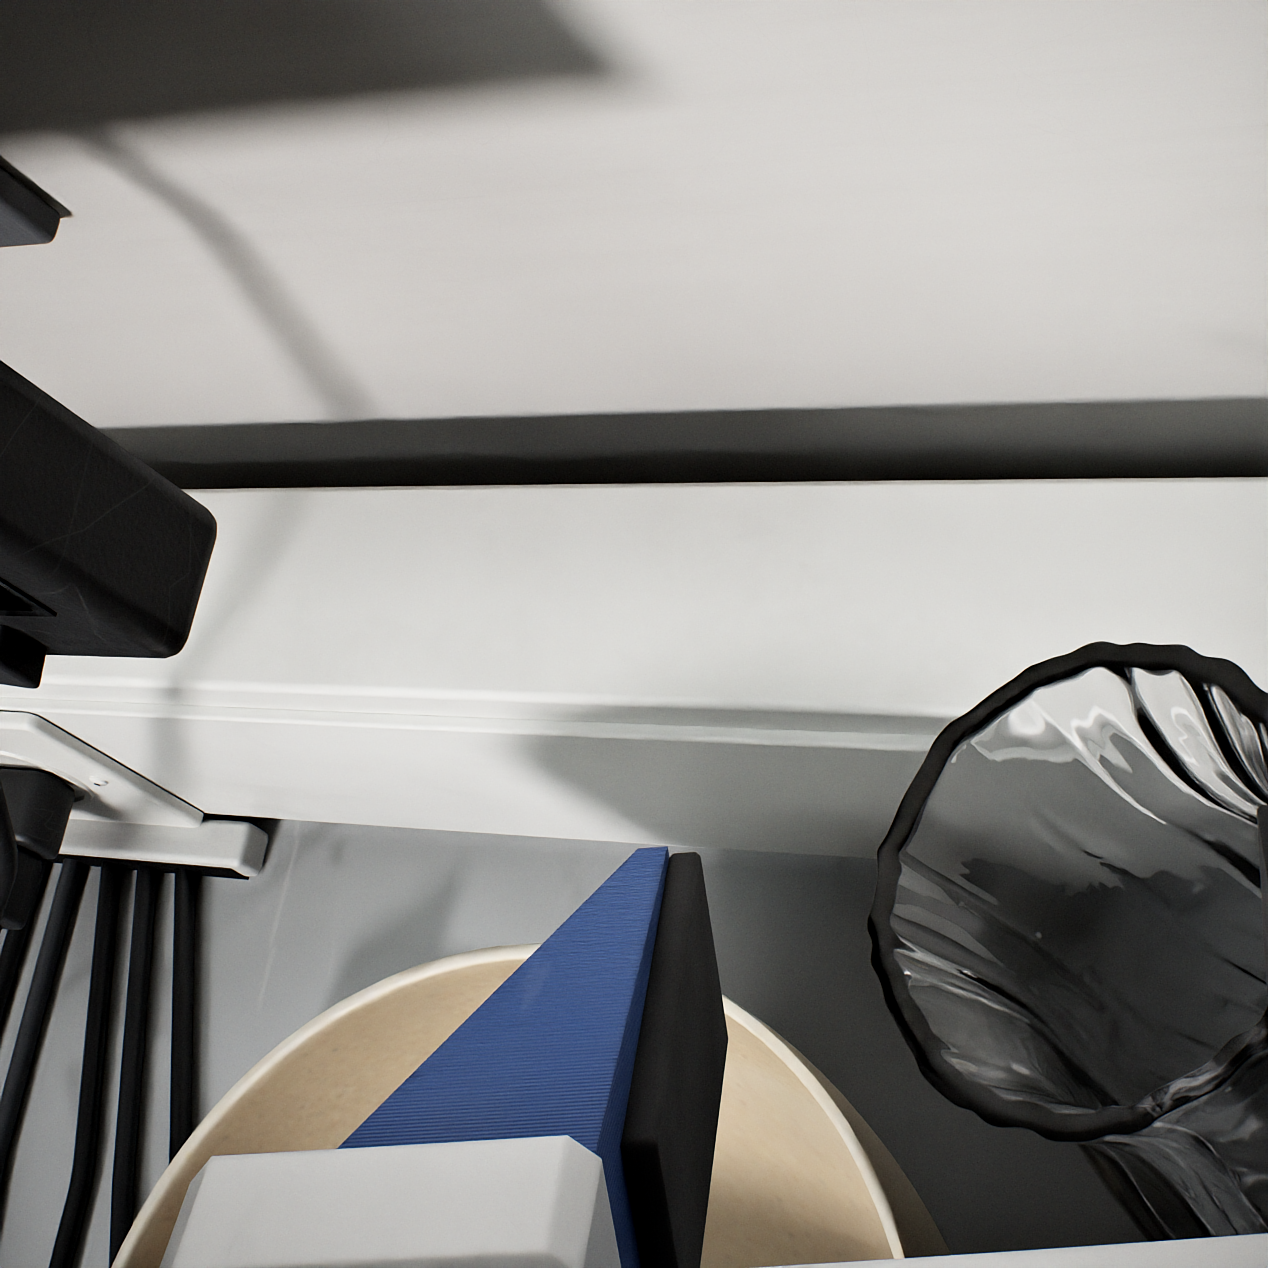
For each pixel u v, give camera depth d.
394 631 0.629
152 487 0.436
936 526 0.570
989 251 0.529
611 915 0.178
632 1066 0.166
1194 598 0.536
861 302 0.560
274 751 0.674
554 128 0.524
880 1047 0.637
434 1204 0.144
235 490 0.670
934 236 0.529
